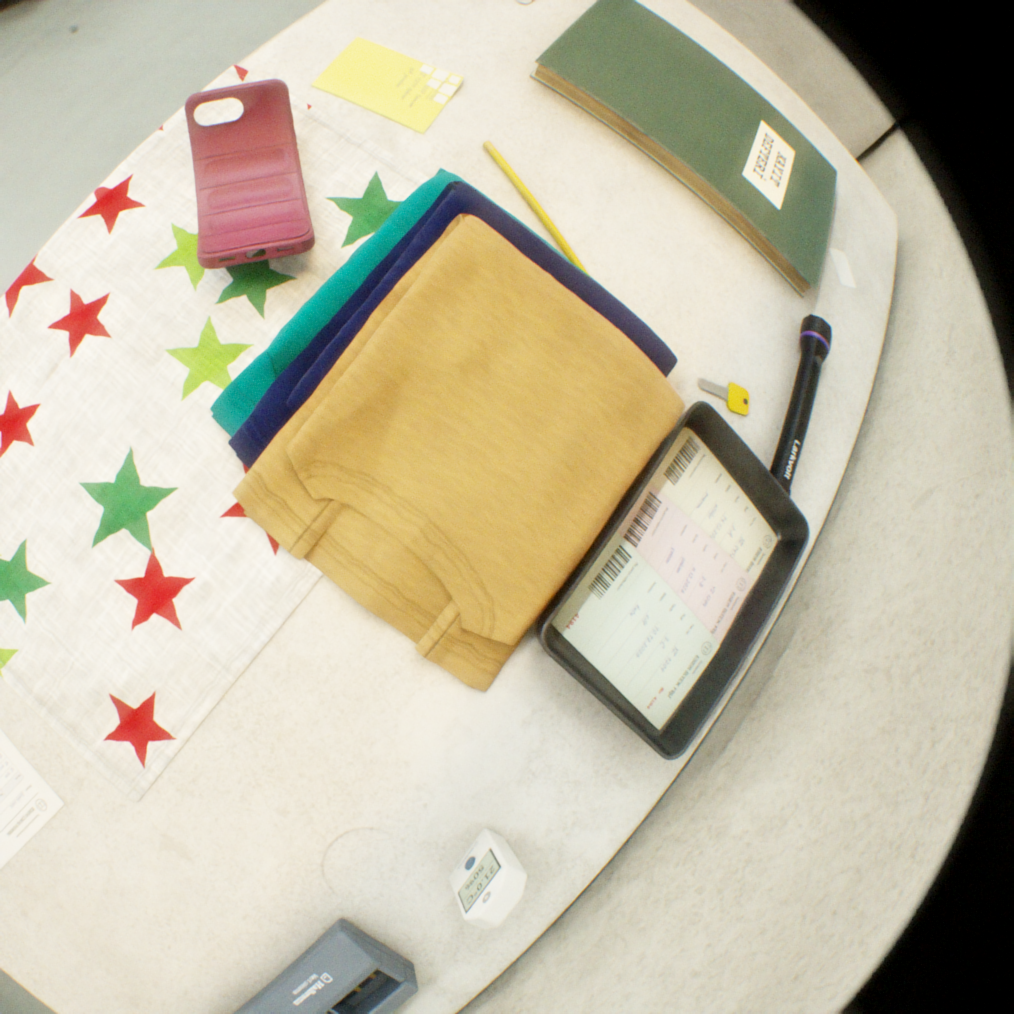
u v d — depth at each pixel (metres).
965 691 0.180
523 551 0.388
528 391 0.394
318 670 0.411
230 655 0.410
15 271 1.195
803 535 0.385
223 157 0.411
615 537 0.409
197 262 0.423
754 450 0.418
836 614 0.368
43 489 0.415
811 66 0.553
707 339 0.422
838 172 0.435
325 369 0.395
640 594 0.407
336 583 0.409
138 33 1.230
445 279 0.388
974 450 0.245
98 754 0.407
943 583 0.250
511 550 0.389
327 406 0.388
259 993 0.390
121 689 0.409
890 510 0.354
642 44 0.413
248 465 0.409
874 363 0.423
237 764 0.408
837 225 0.430
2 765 0.407
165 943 0.400
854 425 0.419
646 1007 0.272
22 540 0.414
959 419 0.278
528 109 0.432
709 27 0.444
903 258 0.444
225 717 0.410
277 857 0.405
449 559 0.396
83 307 0.422
